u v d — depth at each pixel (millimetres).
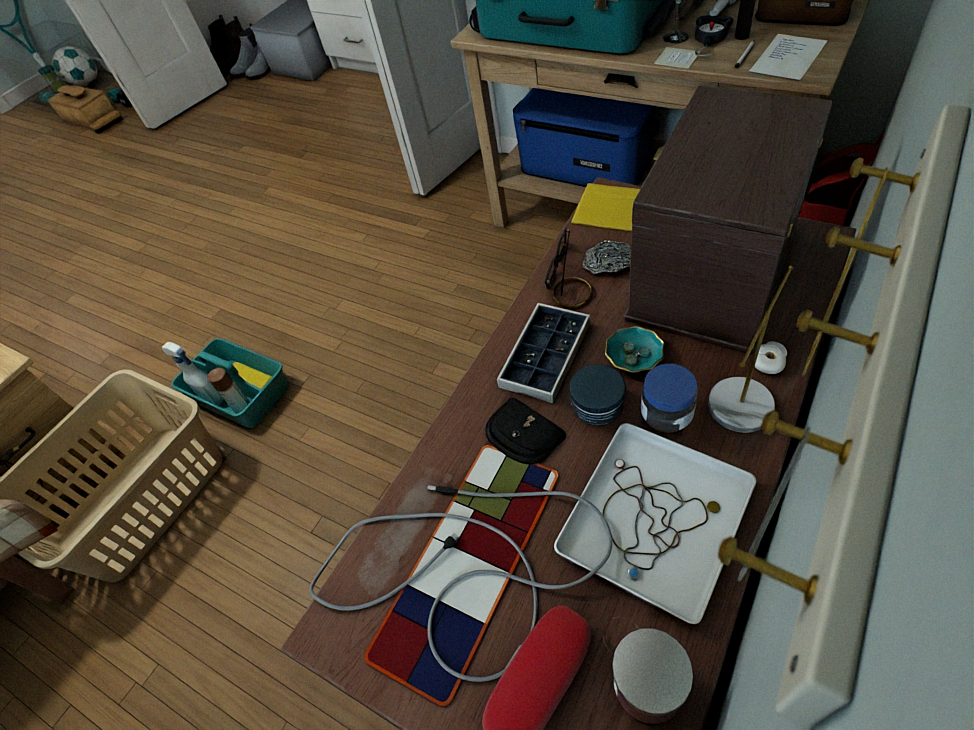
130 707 1604
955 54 651
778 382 927
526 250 2444
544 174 2334
